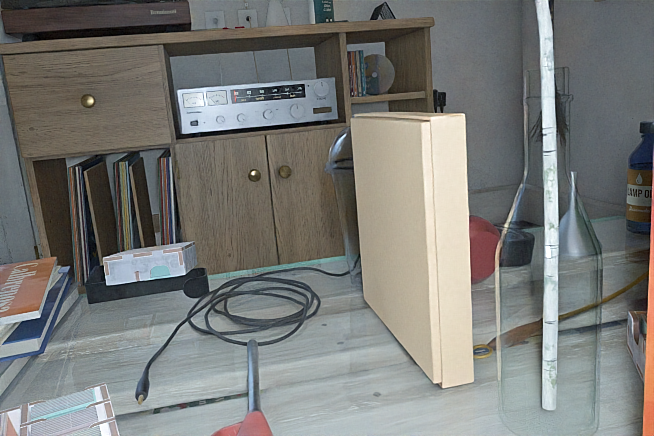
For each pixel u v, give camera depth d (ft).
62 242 5.122
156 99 4.591
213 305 1.997
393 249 1.543
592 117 5.663
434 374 1.353
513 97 6.804
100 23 4.402
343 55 4.931
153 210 6.117
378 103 6.447
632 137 5.168
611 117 5.400
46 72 4.374
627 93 5.158
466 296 1.317
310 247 5.122
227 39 4.620
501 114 6.811
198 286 2.156
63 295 2.092
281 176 4.849
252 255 5.016
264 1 5.963
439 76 6.548
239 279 2.271
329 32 4.788
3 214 5.797
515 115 6.855
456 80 6.603
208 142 4.746
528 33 6.549
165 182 4.814
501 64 6.690
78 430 1.134
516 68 6.742
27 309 1.627
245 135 4.874
